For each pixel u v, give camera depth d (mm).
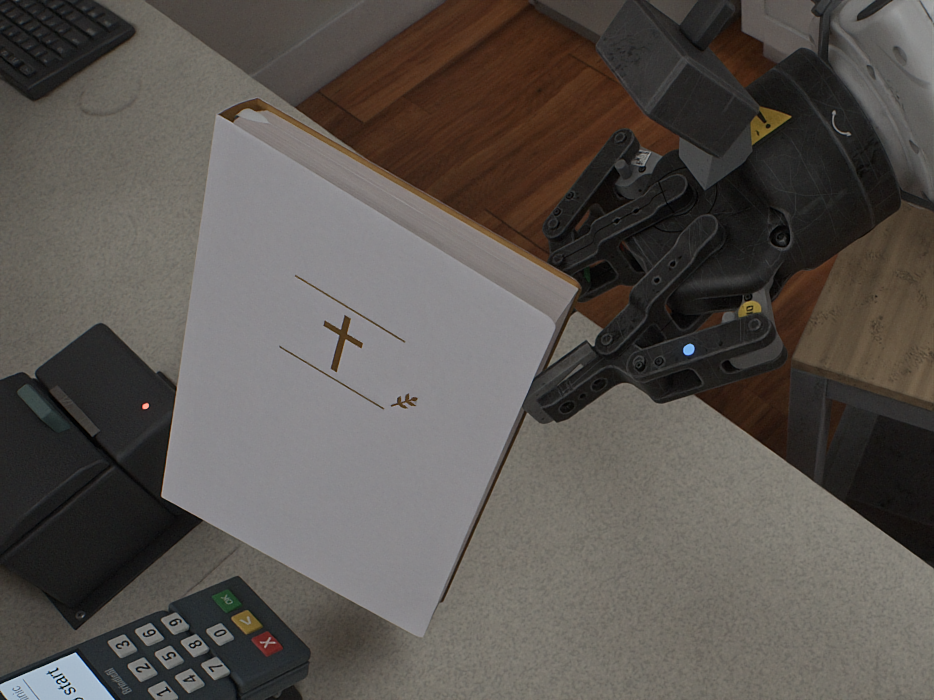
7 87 1004
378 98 2048
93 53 1005
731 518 739
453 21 2148
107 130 964
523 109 2011
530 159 1946
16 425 680
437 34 2131
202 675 579
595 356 396
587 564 728
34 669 545
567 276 394
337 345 405
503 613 713
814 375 967
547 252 1835
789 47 1879
